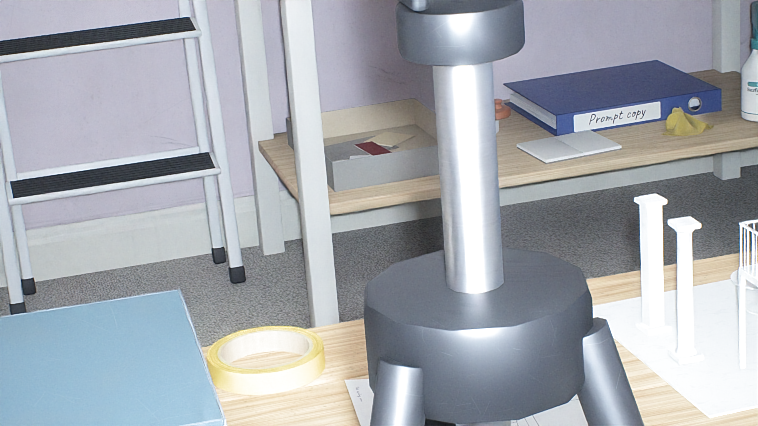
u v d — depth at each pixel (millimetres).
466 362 661
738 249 2861
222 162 2842
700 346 1384
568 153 2706
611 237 2963
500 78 3108
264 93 2913
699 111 2891
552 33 3109
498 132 2878
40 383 1202
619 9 3132
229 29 2939
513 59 3104
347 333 1471
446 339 659
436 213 3139
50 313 1332
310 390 1363
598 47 3144
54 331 1295
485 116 668
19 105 2878
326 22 2983
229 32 2940
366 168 2634
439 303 682
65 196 2732
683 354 1357
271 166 2839
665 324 1421
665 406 1288
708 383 1316
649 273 1399
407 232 3068
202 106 2847
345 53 3011
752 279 1292
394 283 707
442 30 641
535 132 2862
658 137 2781
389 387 670
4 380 1212
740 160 3285
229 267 2875
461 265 688
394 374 669
